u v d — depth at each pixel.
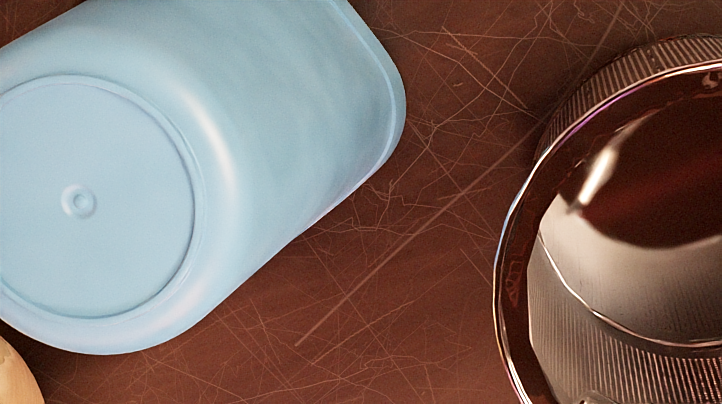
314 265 0.294
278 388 0.302
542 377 0.215
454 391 0.296
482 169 0.283
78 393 0.309
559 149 0.206
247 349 0.301
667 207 0.279
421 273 0.291
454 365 0.295
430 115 0.282
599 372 0.253
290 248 0.294
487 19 0.276
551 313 0.255
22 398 0.275
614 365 0.262
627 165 0.278
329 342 0.298
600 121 0.204
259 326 0.299
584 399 0.220
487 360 0.293
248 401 0.304
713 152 0.275
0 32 0.291
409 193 0.287
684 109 0.274
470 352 0.293
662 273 0.282
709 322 0.283
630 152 0.277
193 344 0.302
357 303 0.294
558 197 0.282
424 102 0.282
